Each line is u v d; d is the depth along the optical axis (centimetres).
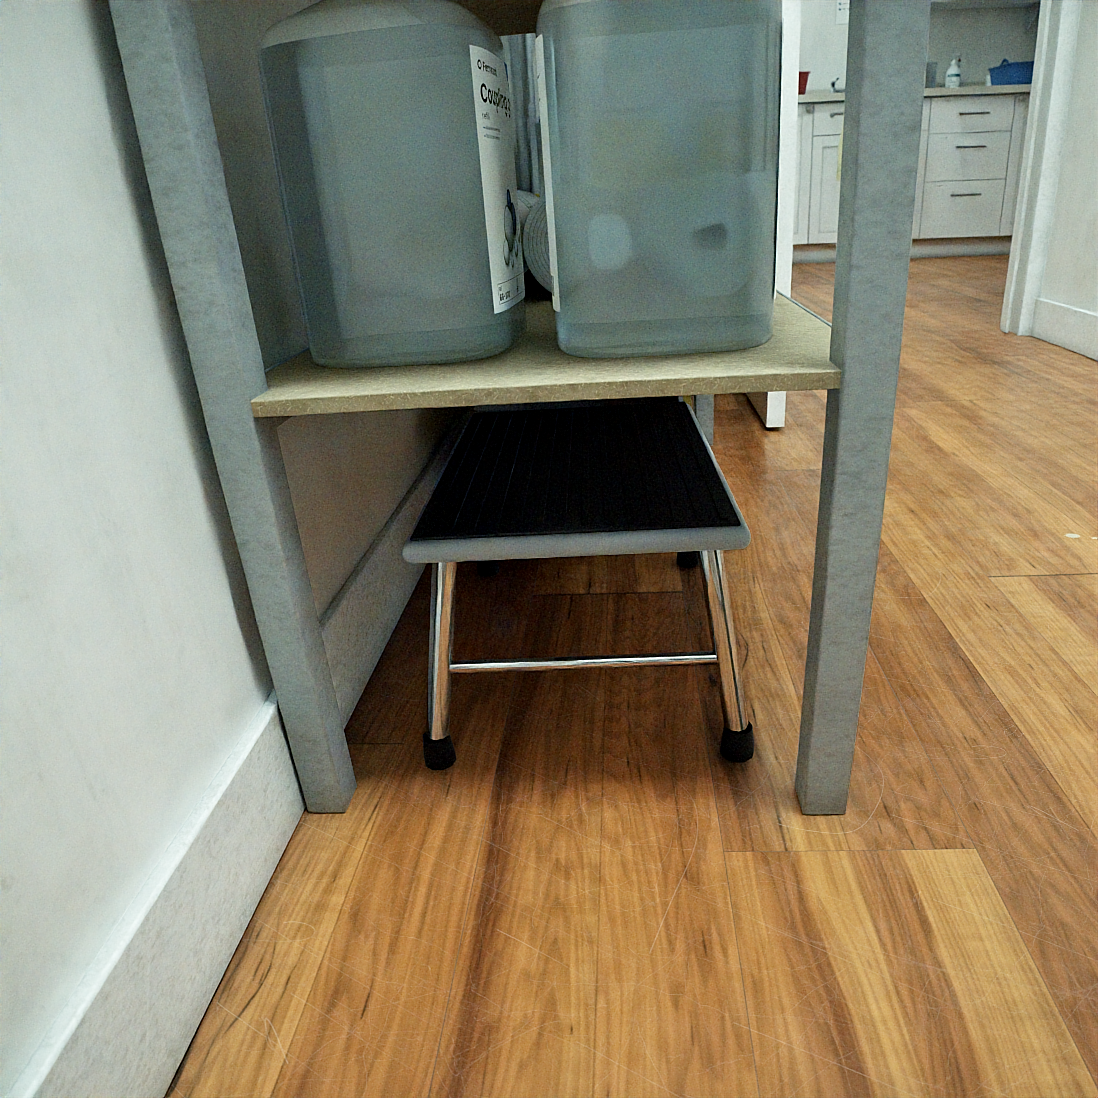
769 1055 44.9
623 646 87.6
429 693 69.0
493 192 55.1
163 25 42.0
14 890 36.1
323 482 77.2
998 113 408.9
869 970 49.4
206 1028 48.8
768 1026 46.6
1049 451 135.7
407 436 107.7
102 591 43.7
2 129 36.4
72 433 41.5
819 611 55.3
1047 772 64.2
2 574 36.4
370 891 58.4
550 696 79.9
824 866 57.5
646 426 86.8
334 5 82.2
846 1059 44.3
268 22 66.1
